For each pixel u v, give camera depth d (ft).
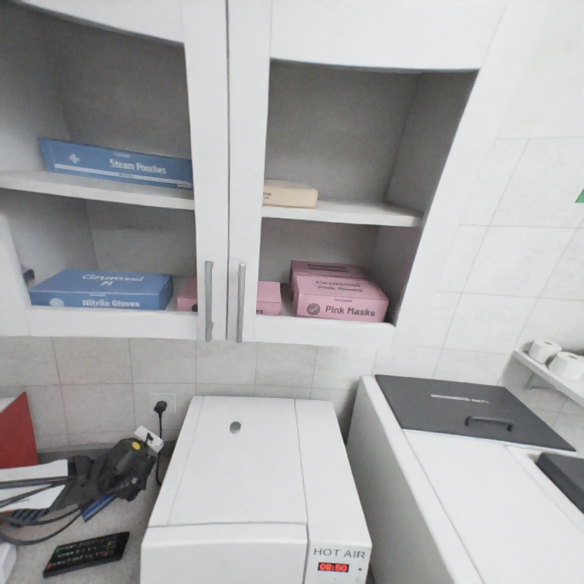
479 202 2.680
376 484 2.756
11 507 2.263
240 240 1.725
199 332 1.956
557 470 2.399
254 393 3.430
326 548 2.189
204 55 1.407
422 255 1.799
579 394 2.747
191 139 1.524
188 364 3.243
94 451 3.556
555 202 2.711
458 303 3.054
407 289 1.883
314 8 1.366
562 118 2.480
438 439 2.596
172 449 3.616
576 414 3.593
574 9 2.261
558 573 1.968
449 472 2.354
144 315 1.894
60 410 3.386
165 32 1.380
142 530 3.044
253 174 1.590
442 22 1.406
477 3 1.449
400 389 3.024
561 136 2.525
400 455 2.412
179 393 3.386
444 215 1.712
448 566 1.884
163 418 3.508
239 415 2.992
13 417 3.022
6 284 1.789
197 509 2.267
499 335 3.207
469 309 3.083
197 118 1.491
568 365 2.870
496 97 1.517
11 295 1.815
